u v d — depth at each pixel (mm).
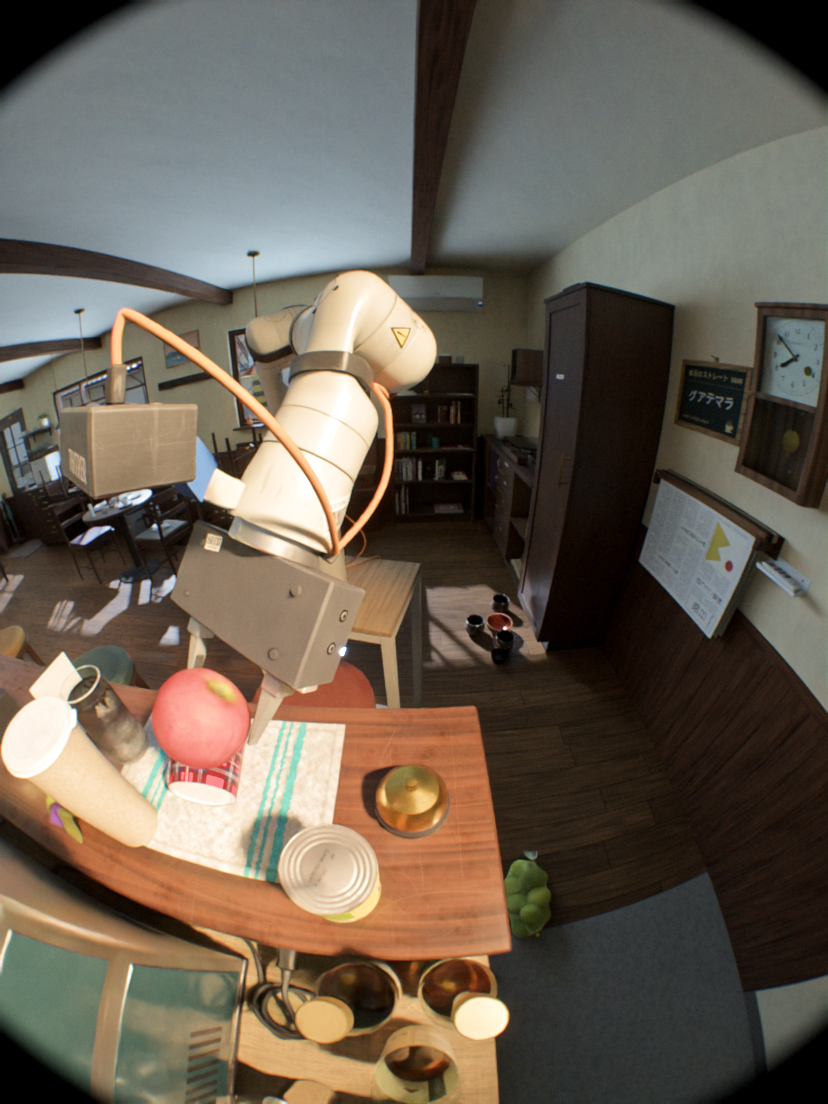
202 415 3108
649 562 1337
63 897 123
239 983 187
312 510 202
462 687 1728
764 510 767
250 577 203
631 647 1583
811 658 564
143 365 2782
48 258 660
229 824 292
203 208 975
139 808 250
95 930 89
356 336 205
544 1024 404
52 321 1479
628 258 1162
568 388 1335
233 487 194
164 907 192
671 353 1095
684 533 1099
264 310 2631
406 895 244
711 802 842
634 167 652
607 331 1078
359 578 1004
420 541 3147
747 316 648
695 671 1092
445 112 481
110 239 888
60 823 219
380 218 1469
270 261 1958
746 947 343
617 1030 305
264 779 348
